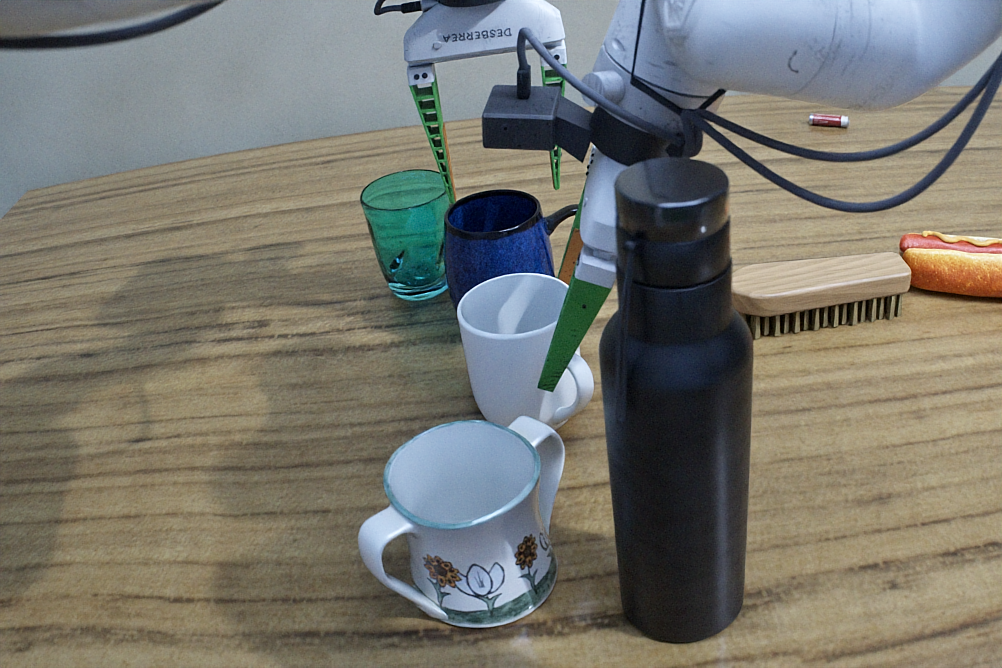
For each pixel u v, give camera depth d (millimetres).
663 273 398
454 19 636
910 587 545
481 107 1273
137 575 547
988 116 1199
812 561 569
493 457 563
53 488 616
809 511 607
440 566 507
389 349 778
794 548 580
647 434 434
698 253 395
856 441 664
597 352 767
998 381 715
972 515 594
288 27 1162
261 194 1061
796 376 732
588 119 550
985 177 1034
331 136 1206
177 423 692
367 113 1249
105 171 1213
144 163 1221
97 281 900
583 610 541
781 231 932
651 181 401
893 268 779
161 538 580
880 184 1020
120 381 741
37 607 513
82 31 1093
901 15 430
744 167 1063
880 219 950
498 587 518
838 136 1137
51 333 811
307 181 1084
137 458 653
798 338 776
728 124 480
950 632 512
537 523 534
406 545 587
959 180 1028
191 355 775
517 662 507
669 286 401
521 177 1059
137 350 783
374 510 614
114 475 634
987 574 548
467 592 515
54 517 589
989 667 487
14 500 602
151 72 1151
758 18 389
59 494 611
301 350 779
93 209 1067
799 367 742
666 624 508
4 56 1083
